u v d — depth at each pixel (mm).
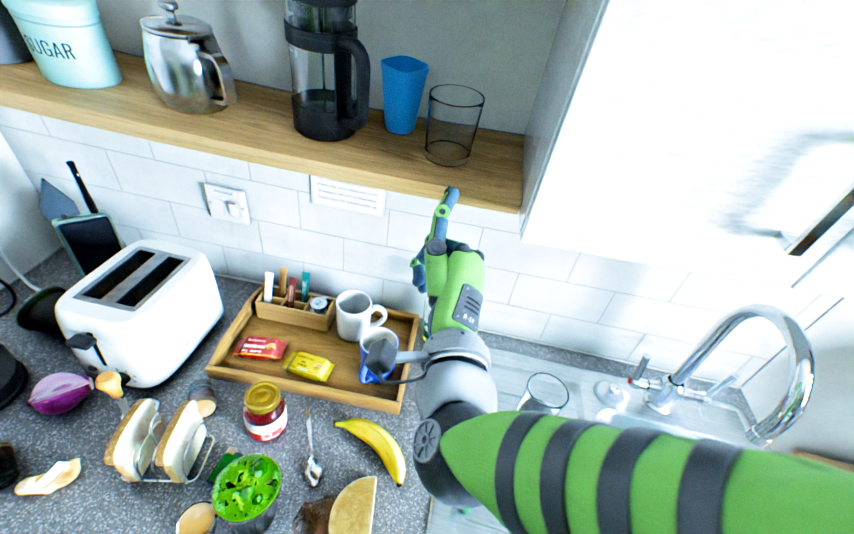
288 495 793
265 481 703
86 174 1042
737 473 207
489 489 294
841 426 1104
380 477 827
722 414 1013
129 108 699
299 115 681
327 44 609
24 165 1059
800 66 423
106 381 757
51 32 673
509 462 284
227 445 847
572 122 478
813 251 526
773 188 490
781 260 539
